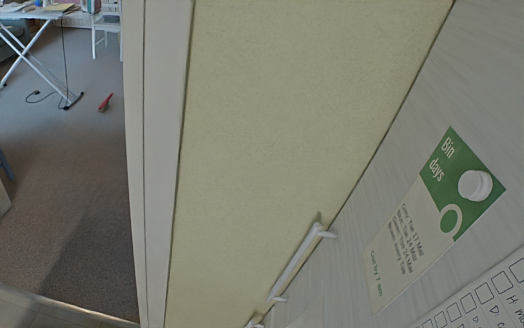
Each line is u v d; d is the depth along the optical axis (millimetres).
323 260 524
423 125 306
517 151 180
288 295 671
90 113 2749
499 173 192
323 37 351
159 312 970
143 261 759
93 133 2522
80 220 1847
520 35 191
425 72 314
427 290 241
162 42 384
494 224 188
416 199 294
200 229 650
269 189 536
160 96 439
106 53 3870
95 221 1851
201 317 969
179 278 813
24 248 1659
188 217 631
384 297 305
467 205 218
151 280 822
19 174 2101
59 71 3397
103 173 2173
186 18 357
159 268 767
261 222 597
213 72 415
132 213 635
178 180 566
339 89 390
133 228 671
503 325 162
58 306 1425
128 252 1707
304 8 333
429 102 300
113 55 3826
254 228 613
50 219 1832
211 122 470
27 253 1637
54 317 1382
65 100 2902
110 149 2379
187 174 552
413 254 276
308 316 512
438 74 288
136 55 403
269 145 475
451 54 268
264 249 653
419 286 254
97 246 1719
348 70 370
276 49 375
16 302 1414
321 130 438
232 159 509
